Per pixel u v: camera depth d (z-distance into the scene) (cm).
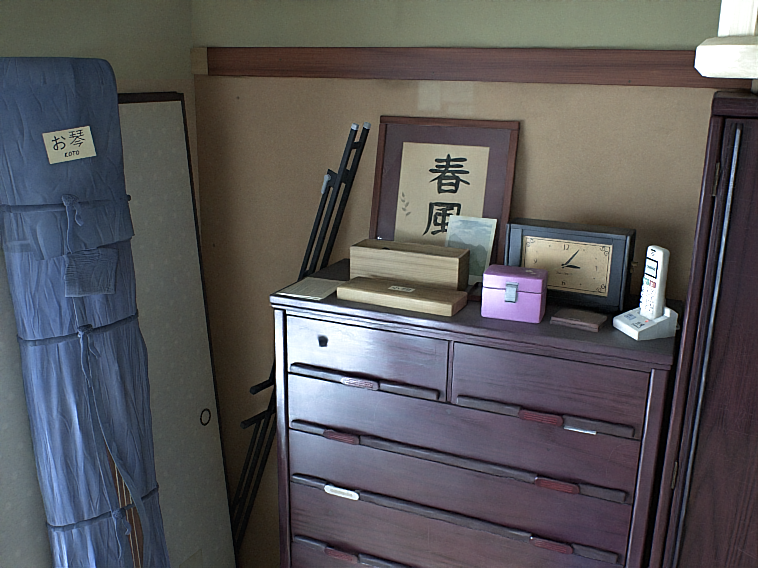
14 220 154.1
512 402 163.7
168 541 217.5
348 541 191.5
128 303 171.1
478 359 164.5
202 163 233.4
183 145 215.7
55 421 162.6
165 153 208.8
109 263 163.5
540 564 170.8
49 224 155.3
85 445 165.5
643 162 181.5
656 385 149.7
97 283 162.1
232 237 235.7
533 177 193.2
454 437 171.7
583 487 160.3
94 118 159.3
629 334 156.4
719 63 32.6
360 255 188.6
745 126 118.7
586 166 187.2
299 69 209.9
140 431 175.4
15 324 165.6
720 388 130.2
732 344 127.6
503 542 173.3
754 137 118.6
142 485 176.0
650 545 204.7
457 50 190.8
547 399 160.3
